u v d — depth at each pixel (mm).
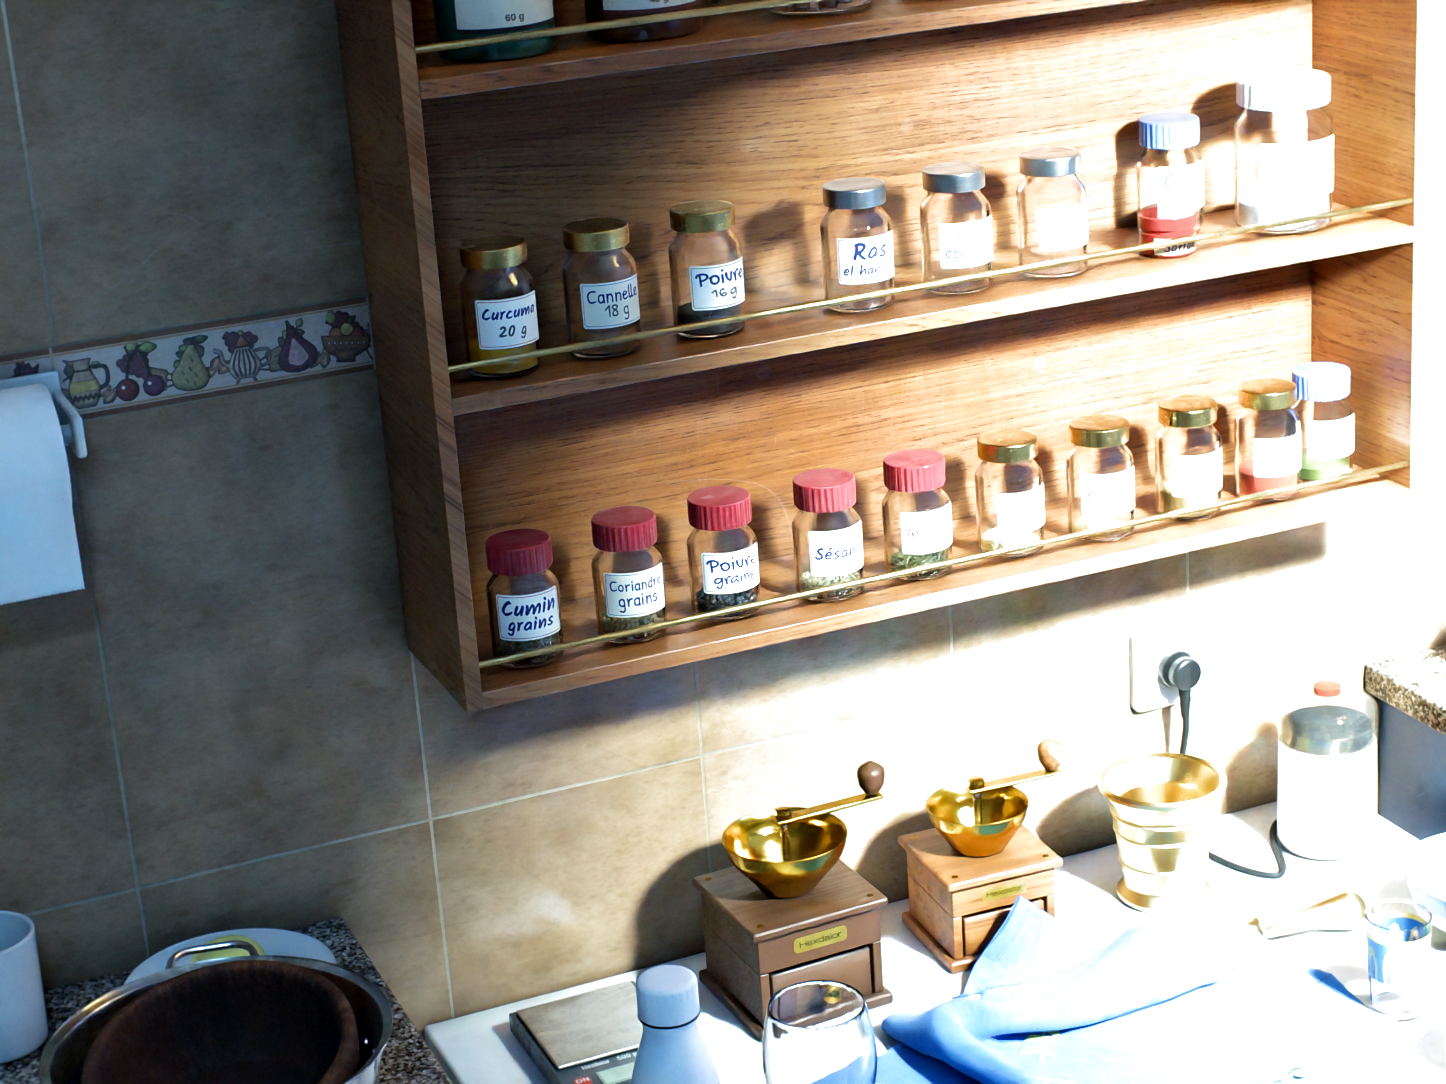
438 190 2191
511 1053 2345
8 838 2205
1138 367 2506
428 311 2052
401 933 2372
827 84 2302
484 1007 2426
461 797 2359
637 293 2157
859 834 2535
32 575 2021
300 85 2131
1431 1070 2229
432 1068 2092
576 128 2223
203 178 2120
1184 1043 2284
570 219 2243
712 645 2230
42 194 2074
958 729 2547
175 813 2257
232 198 2134
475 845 2377
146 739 2229
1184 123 2374
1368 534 2677
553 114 2212
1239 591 2633
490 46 2052
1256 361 2557
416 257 2043
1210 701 2656
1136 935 2404
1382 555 2691
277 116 2130
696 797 2453
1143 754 2556
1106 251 2280
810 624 2261
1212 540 2402
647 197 2265
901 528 2313
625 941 2465
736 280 2184
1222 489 2504
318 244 2172
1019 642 2547
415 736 2325
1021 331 2445
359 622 2276
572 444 2300
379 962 2371
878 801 2533
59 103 2061
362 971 2245
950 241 2249
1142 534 2405
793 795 2494
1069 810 2624
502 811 2379
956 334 2419
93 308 2114
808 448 2391
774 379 2359
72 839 2227
